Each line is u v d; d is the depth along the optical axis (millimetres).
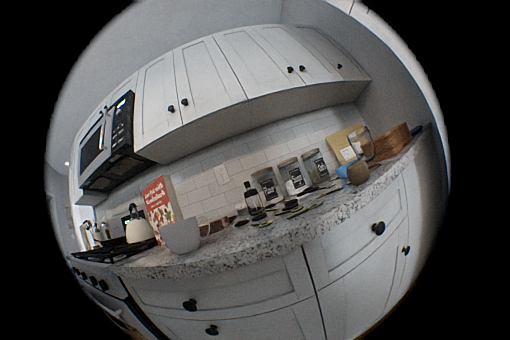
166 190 452
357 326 158
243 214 731
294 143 894
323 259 232
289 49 671
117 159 607
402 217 227
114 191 899
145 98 654
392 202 245
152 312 209
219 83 634
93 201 787
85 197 632
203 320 212
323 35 712
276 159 883
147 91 664
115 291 178
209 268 214
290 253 239
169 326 199
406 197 236
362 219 240
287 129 911
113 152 540
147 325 172
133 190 891
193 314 216
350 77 619
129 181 904
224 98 608
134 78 698
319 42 693
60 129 629
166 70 675
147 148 621
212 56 669
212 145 914
